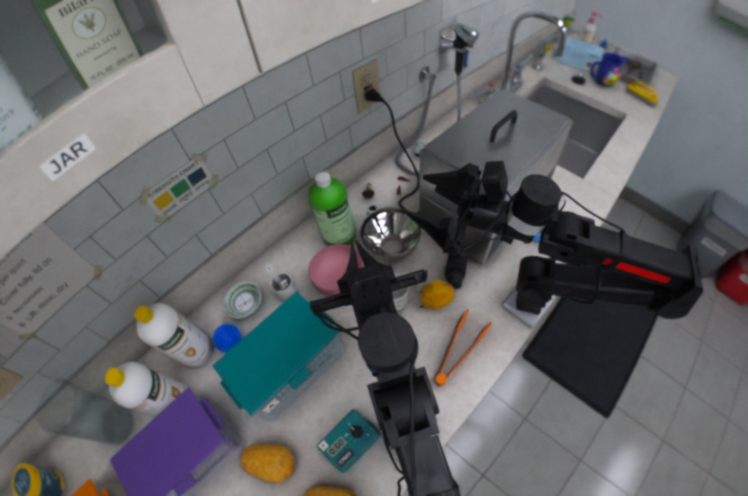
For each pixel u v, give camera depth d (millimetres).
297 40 303
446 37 947
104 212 516
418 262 842
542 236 560
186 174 608
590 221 528
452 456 1338
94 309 583
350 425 611
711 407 1308
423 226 569
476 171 595
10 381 471
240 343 633
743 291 1517
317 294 807
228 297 793
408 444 370
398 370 388
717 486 1094
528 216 501
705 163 1542
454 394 661
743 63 1109
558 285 617
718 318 1562
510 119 744
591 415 1378
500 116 752
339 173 939
